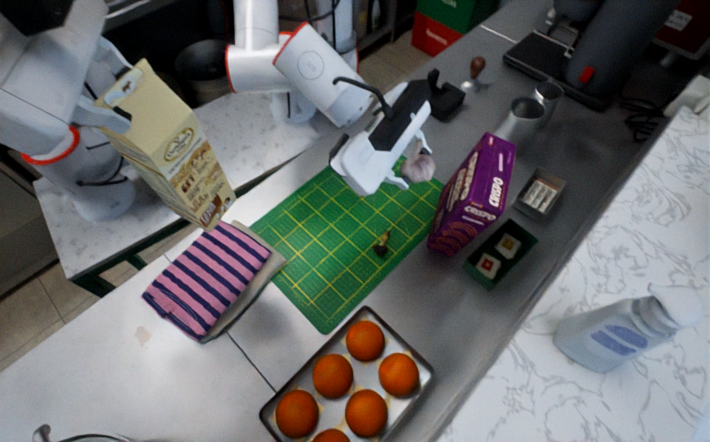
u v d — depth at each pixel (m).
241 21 0.607
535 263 0.767
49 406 0.630
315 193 0.857
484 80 1.070
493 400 0.435
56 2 0.243
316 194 0.856
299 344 0.682
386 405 0.617
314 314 0.709
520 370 0.453
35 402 0.633
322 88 0.522
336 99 0.527
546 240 0.795
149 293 0.709
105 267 0.899
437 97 1.017
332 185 0.869
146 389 0.643
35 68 0.282
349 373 0.633
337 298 0.726
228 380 0.650
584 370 0.453
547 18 1.235
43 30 0.245
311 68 0.510
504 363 0.457
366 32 2.500
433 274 0.754
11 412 0.625
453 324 0.701
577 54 0.978
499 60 1.118
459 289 0.738
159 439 0.574
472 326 0.699
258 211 0.835
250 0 0.604
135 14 1.331
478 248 0.748
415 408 0.627
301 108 1.079
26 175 1.520
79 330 0.696
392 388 0.619
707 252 0.536
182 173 0.444
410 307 0.718
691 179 0.606
